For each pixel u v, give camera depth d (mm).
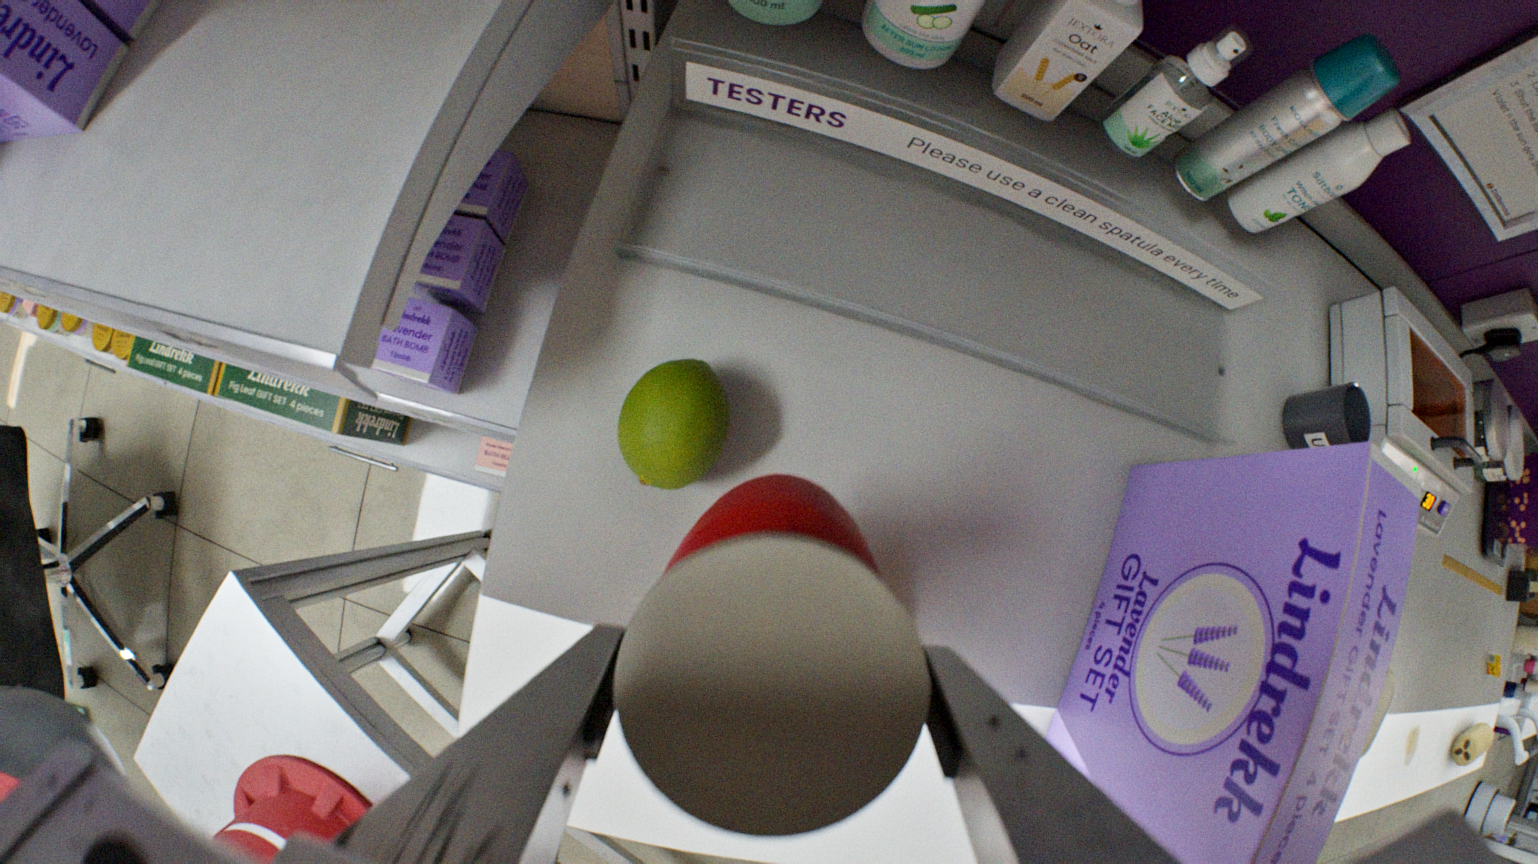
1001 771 77
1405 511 190
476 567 1034
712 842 333
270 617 418
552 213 559
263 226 196
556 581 332
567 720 82
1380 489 188
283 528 1097
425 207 231
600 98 533
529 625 328
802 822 86
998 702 94
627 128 353
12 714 101
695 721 88
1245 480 270
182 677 388
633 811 328
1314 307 437
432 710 1001
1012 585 370
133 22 168
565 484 336
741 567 93
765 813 86
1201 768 227
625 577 337
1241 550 258
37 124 144
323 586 541
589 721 85
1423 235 359
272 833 324
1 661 403
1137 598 332
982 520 369
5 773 79
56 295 179
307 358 197
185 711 385
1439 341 359
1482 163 227
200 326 188
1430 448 343
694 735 88
